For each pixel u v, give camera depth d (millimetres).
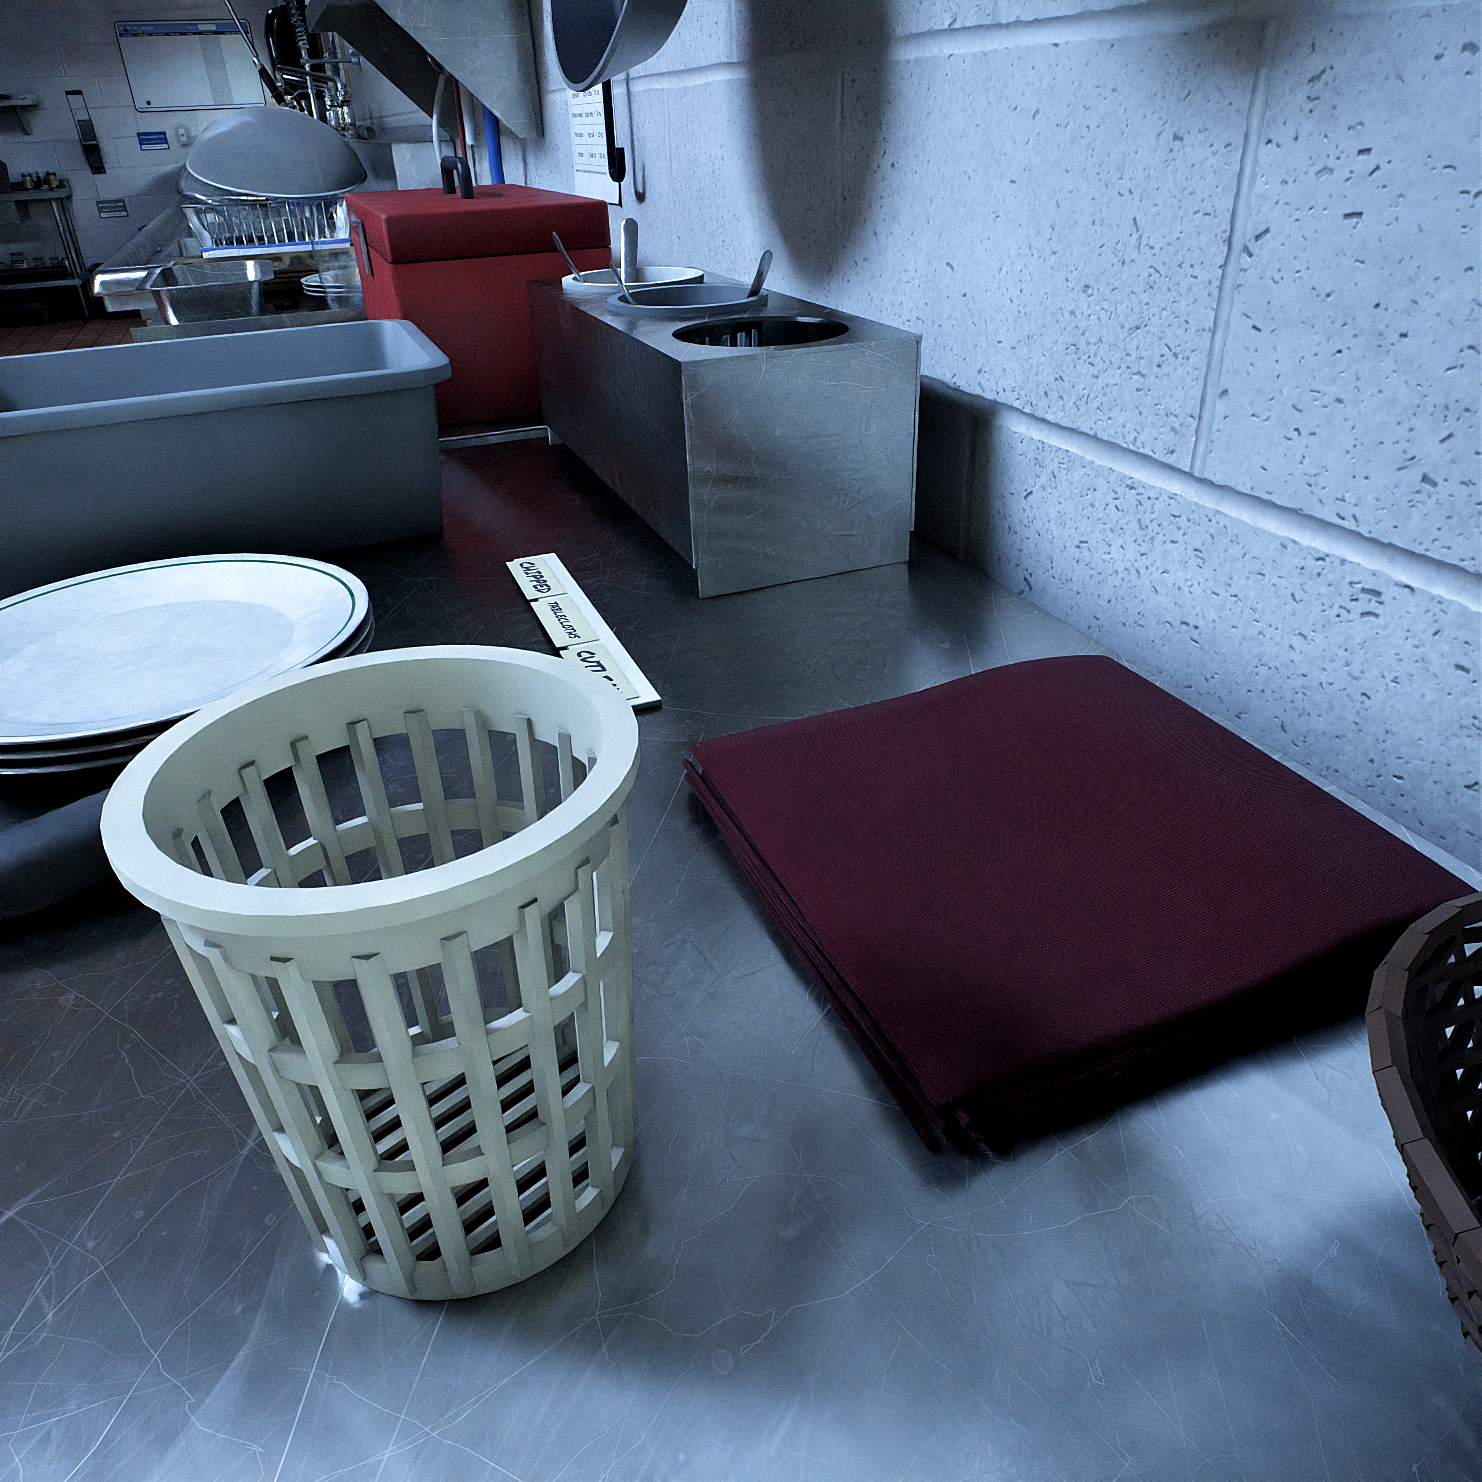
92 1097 336
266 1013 228
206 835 265
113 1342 267
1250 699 531
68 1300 277
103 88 7942
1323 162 433
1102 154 545
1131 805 411
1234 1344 258
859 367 639
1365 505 449
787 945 388
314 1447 244
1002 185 624
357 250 1326
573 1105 262
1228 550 524
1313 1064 332
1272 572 502
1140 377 555
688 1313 270
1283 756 489
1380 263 420
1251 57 453
